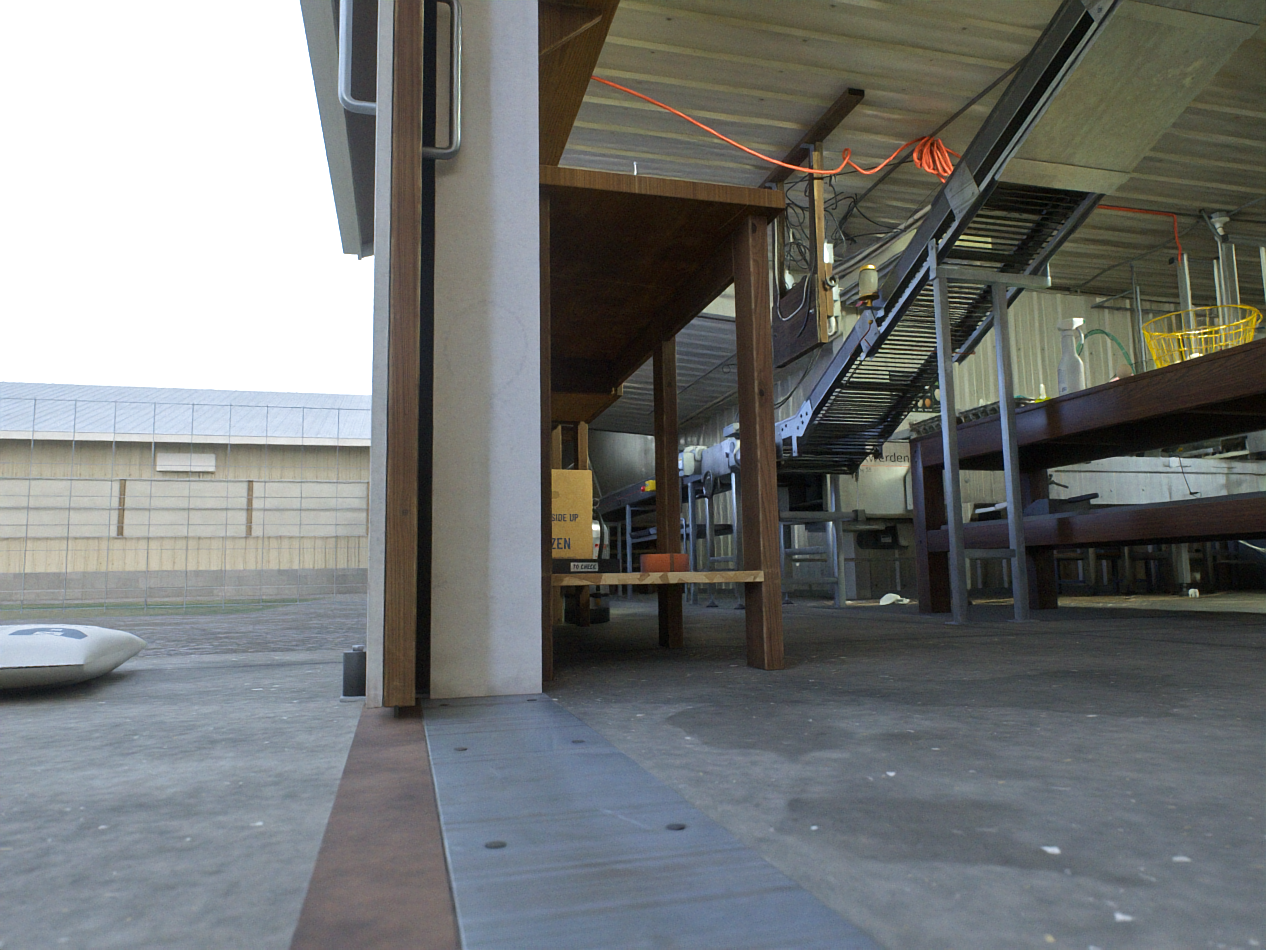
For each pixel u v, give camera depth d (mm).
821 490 5031
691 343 6927
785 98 4044
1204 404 2412
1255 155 4776
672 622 2129
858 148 4562
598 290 2082
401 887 474
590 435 15892
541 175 1519
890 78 3924
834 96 4063
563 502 2826
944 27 3566
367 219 5592
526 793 677
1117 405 2686
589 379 2705
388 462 1091
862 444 4134
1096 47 2363
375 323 1107
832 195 5106
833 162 4708
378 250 1119
